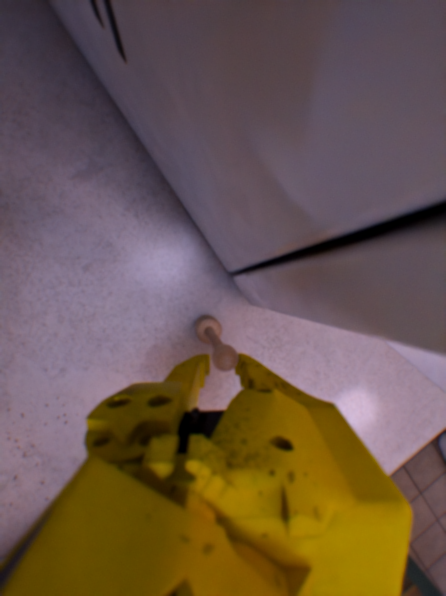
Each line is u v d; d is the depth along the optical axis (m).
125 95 0.145
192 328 0.217
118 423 0.056
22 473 0.202
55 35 0.191
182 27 0.060
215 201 0.119
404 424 0.254
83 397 0.206
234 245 0.137
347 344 0.240
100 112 0.198
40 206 0.195
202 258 0.216
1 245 0.192
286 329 0.230
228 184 0.093
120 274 0.206
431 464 1.361
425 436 0.258
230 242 0.141
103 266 0.204
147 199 0.207
